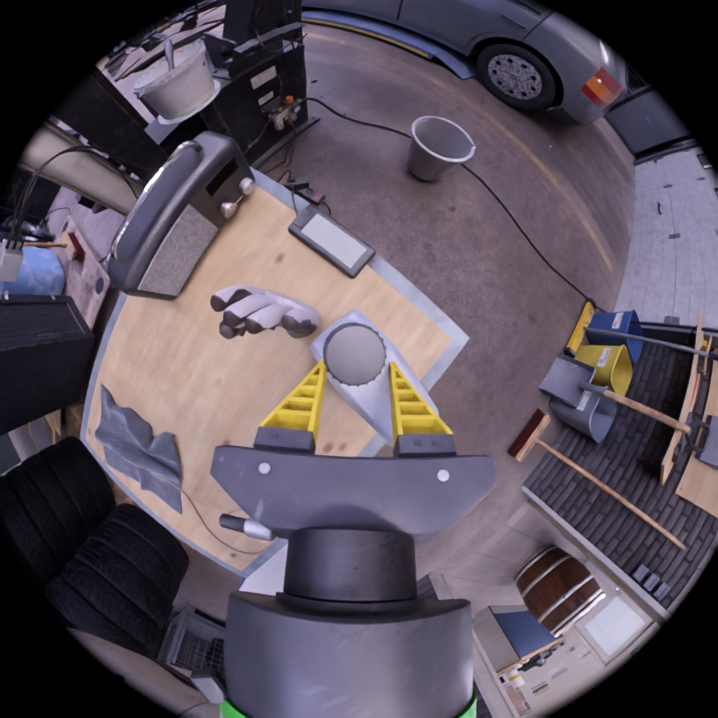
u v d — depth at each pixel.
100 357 0.358
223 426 0.414
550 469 1.261
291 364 0.415
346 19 0.626
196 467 0.418
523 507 1.430
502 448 1.312
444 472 0.111
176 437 0.405
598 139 1.124
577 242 1.212
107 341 0.357
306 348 0.415
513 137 1.063
